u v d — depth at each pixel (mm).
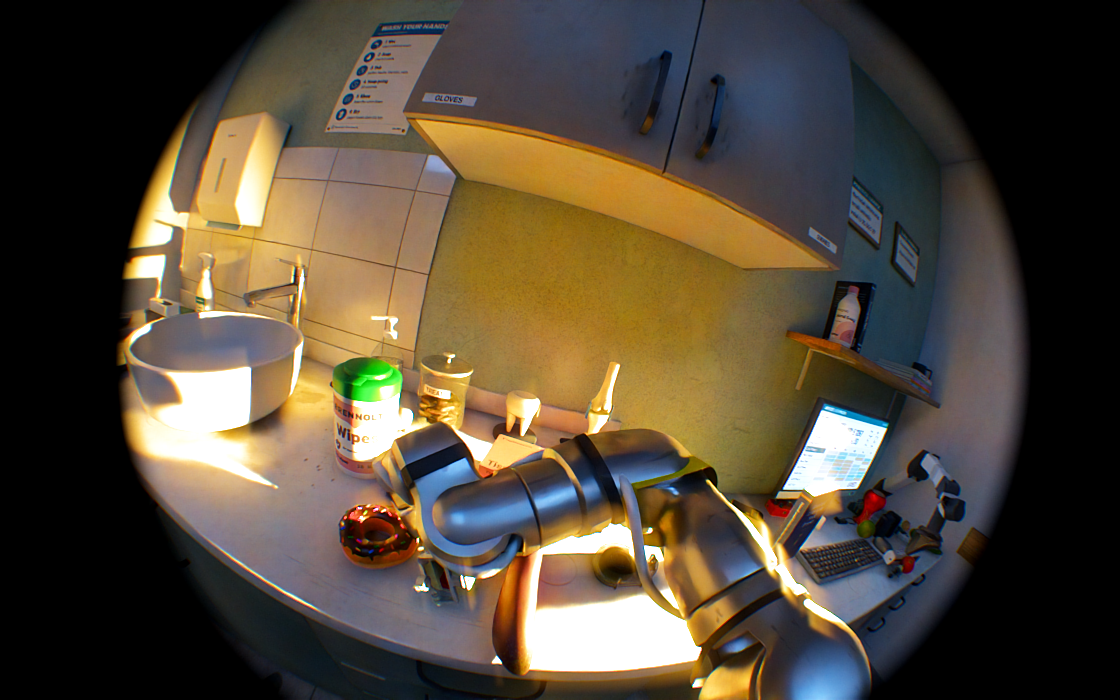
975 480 475
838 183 388
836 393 882
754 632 89
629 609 303
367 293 666
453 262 681
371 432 375
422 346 719
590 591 325
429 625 215
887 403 946
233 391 275
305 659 241
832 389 875
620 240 705
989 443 454
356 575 233
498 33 294
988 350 528
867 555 556
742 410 845
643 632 269
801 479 729
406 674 234
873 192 718
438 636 207
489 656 203
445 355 603
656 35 311
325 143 555
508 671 198
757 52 320
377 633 180
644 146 360
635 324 755
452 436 178
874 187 714
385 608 212
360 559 237
